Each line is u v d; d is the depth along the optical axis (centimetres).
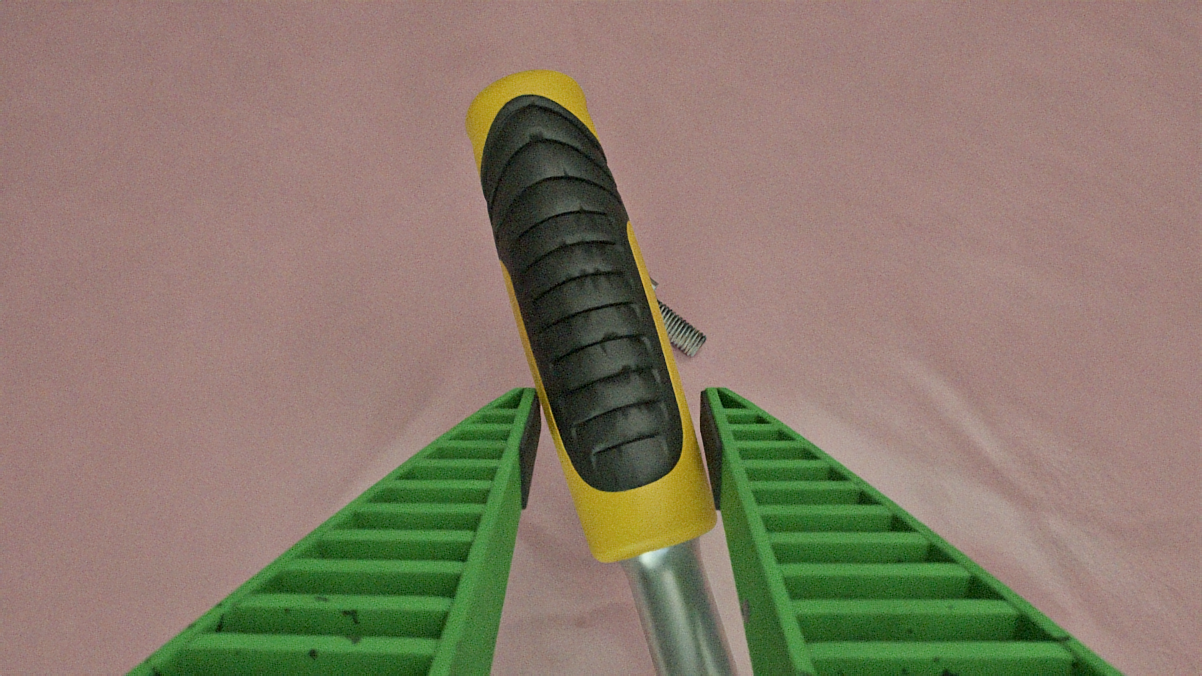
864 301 29.9
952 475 27.0
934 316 29.8
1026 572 25.6
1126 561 26.0
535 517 25.6
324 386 27.3
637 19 36.0
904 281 30.4
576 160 17.5
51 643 23.2
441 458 15.1
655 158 32.5
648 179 32.0
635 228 30.9
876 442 27.4
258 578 10.7
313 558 11.7
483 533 11.8
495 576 12.1
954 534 26.1
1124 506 26.8
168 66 33.4
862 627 9.9
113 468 25.6
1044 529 26.3
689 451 16.3
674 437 16.2
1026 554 25.9
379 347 28.0
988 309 30.1
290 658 9.3
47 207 29.9
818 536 11.6
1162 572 25.8
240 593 10.4
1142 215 32.5
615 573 25.0
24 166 30.7
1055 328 29.8
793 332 29.2
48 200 30.1
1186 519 26.7
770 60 35.3
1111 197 32.9
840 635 9.9
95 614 23.6
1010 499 26.7
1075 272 31.0
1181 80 36.2
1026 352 29.3
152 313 28.2
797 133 33.5
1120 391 28.8
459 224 30.5
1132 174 33.5
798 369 28.5
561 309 16.5
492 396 27.4
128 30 34.2
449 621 9.7
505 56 34.6
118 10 34.7
